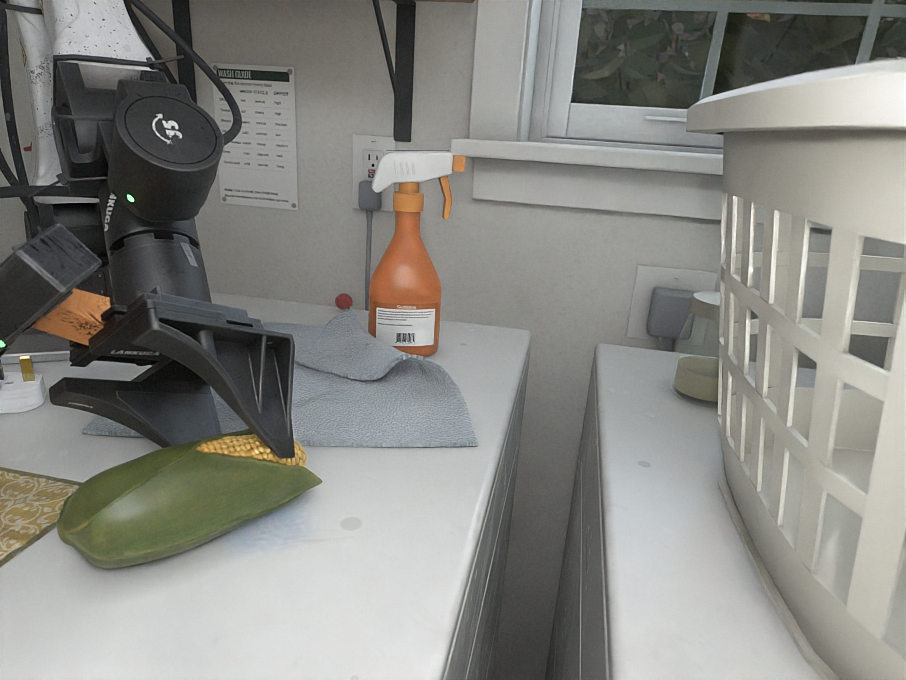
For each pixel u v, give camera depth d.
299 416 0.519
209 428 0.417
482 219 0.933
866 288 0.854
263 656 0.291
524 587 1.143
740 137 0.361
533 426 1.030
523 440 1.043
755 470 0.367
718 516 0.434
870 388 0.241
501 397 0.593
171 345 0.328
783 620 0.339
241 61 0.929
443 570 0.355
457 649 0.352
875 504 0.246
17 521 0.371
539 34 0.959
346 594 0.332
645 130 0.980
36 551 0.349
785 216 0.497
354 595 0.332
